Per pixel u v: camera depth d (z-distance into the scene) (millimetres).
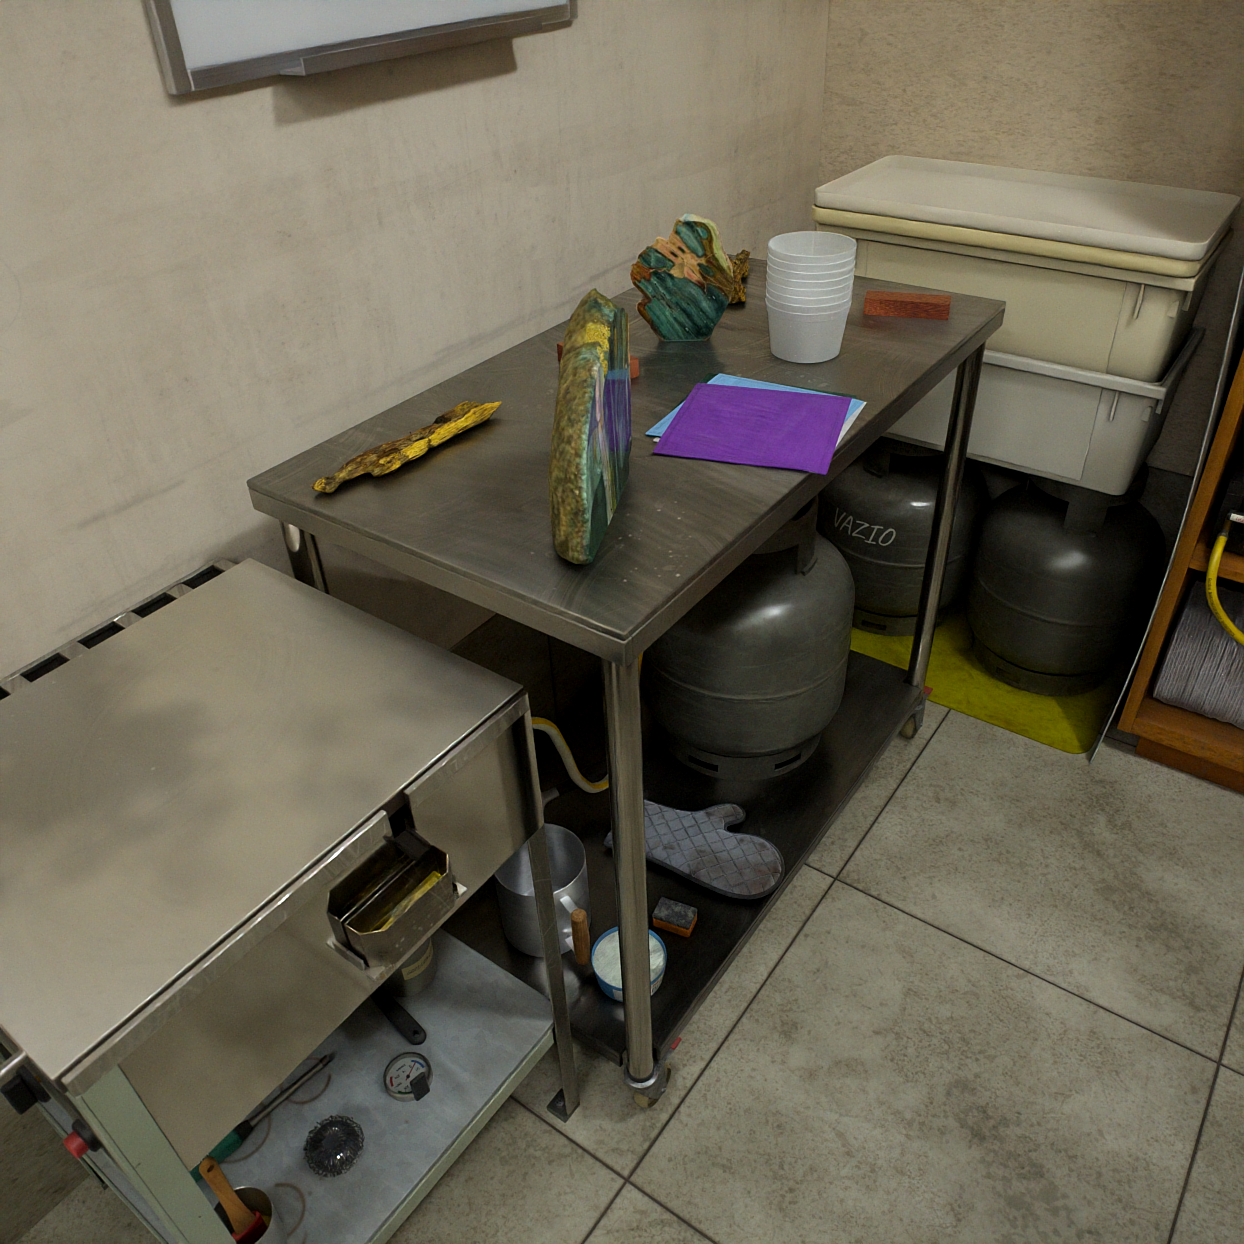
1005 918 1748
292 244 1236
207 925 800
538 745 2091
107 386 1103
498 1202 1401
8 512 1058
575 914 1428
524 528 1064
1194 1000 1600
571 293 1710
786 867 1650
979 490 2233
